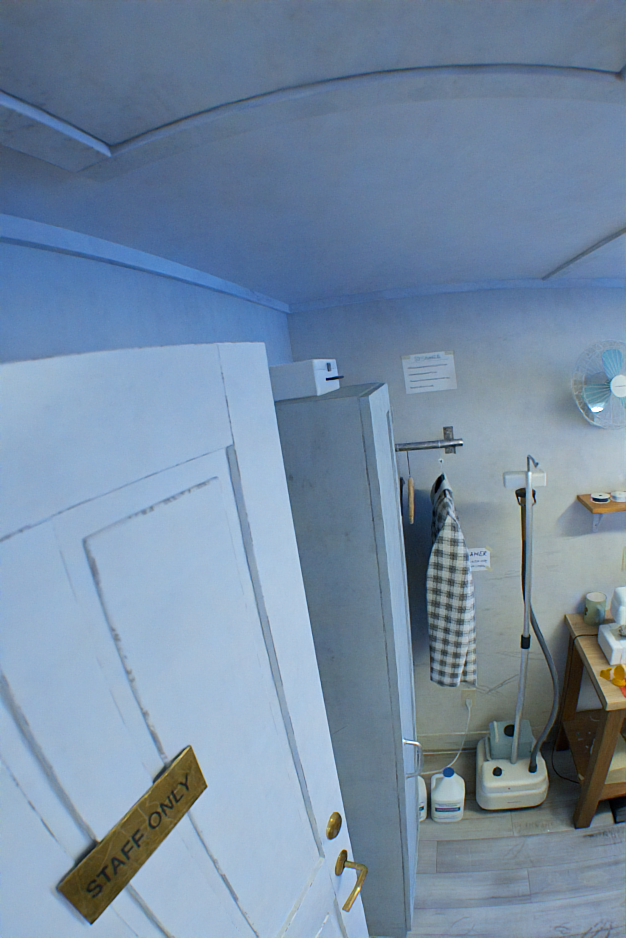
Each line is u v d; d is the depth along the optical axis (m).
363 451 0.821
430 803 2.022
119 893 0.354
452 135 0.456
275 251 0.969
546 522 1.897
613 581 1.916
